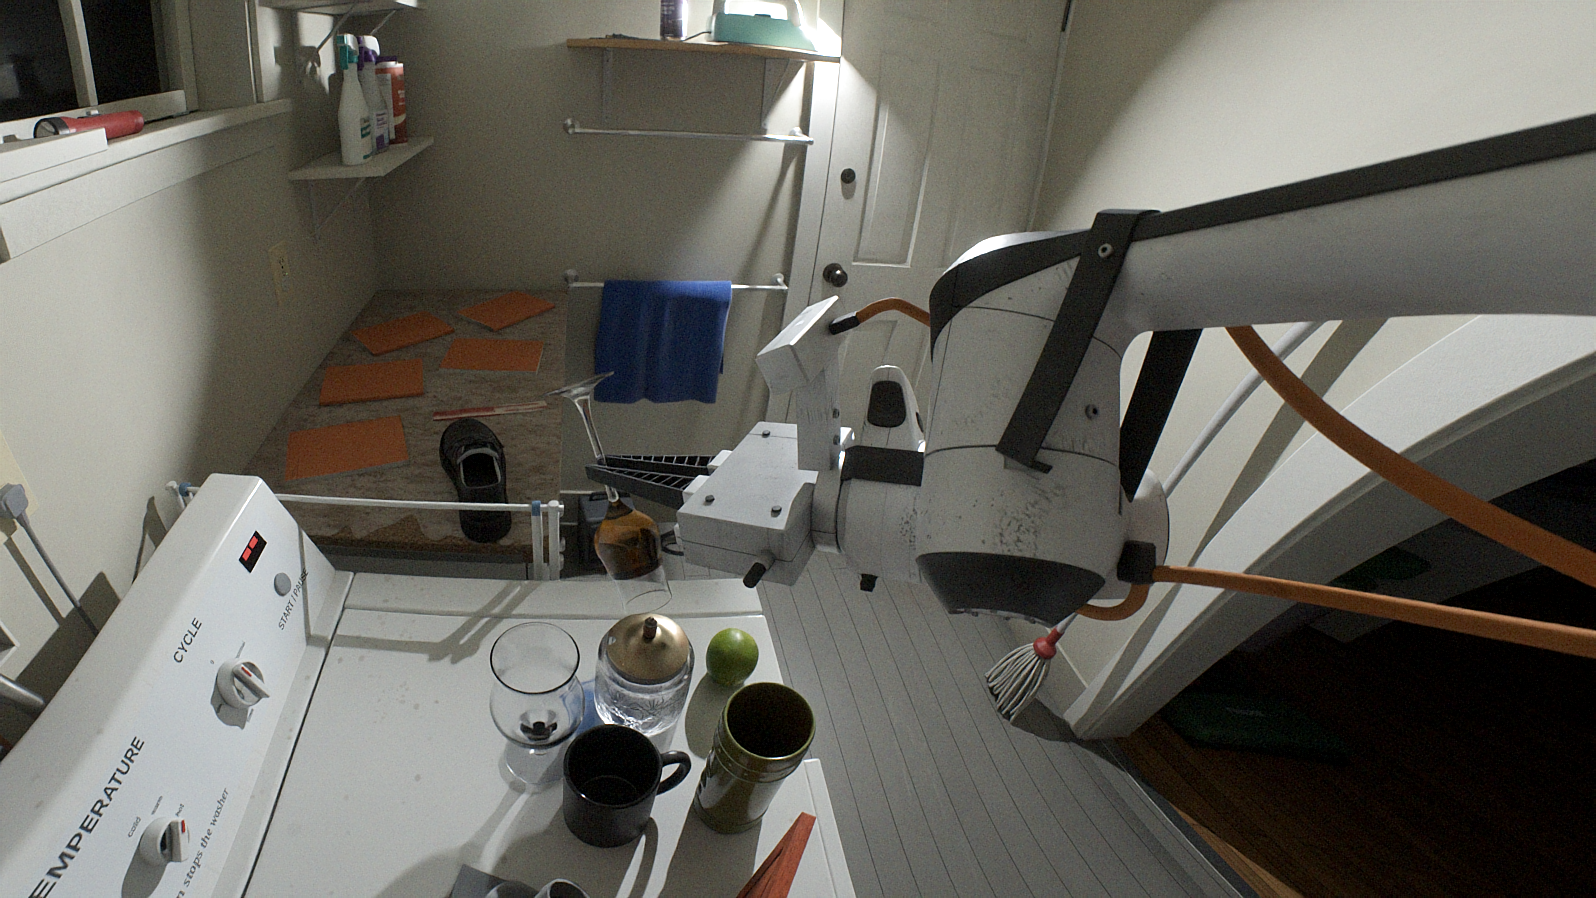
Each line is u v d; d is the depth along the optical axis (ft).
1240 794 3.735
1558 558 0.523
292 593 2.172
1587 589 5.707
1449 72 2.517
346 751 1.737
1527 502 4.665
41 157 1.049
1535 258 0.371
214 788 1.445
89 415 2.020
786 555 1.107
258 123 3.221
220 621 1.780
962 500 0.730
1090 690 4.014
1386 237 0.408
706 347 5.693
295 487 3.144
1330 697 4.405
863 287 5.724
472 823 1.547
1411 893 3.454
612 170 5.261
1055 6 4.332
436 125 5.085
